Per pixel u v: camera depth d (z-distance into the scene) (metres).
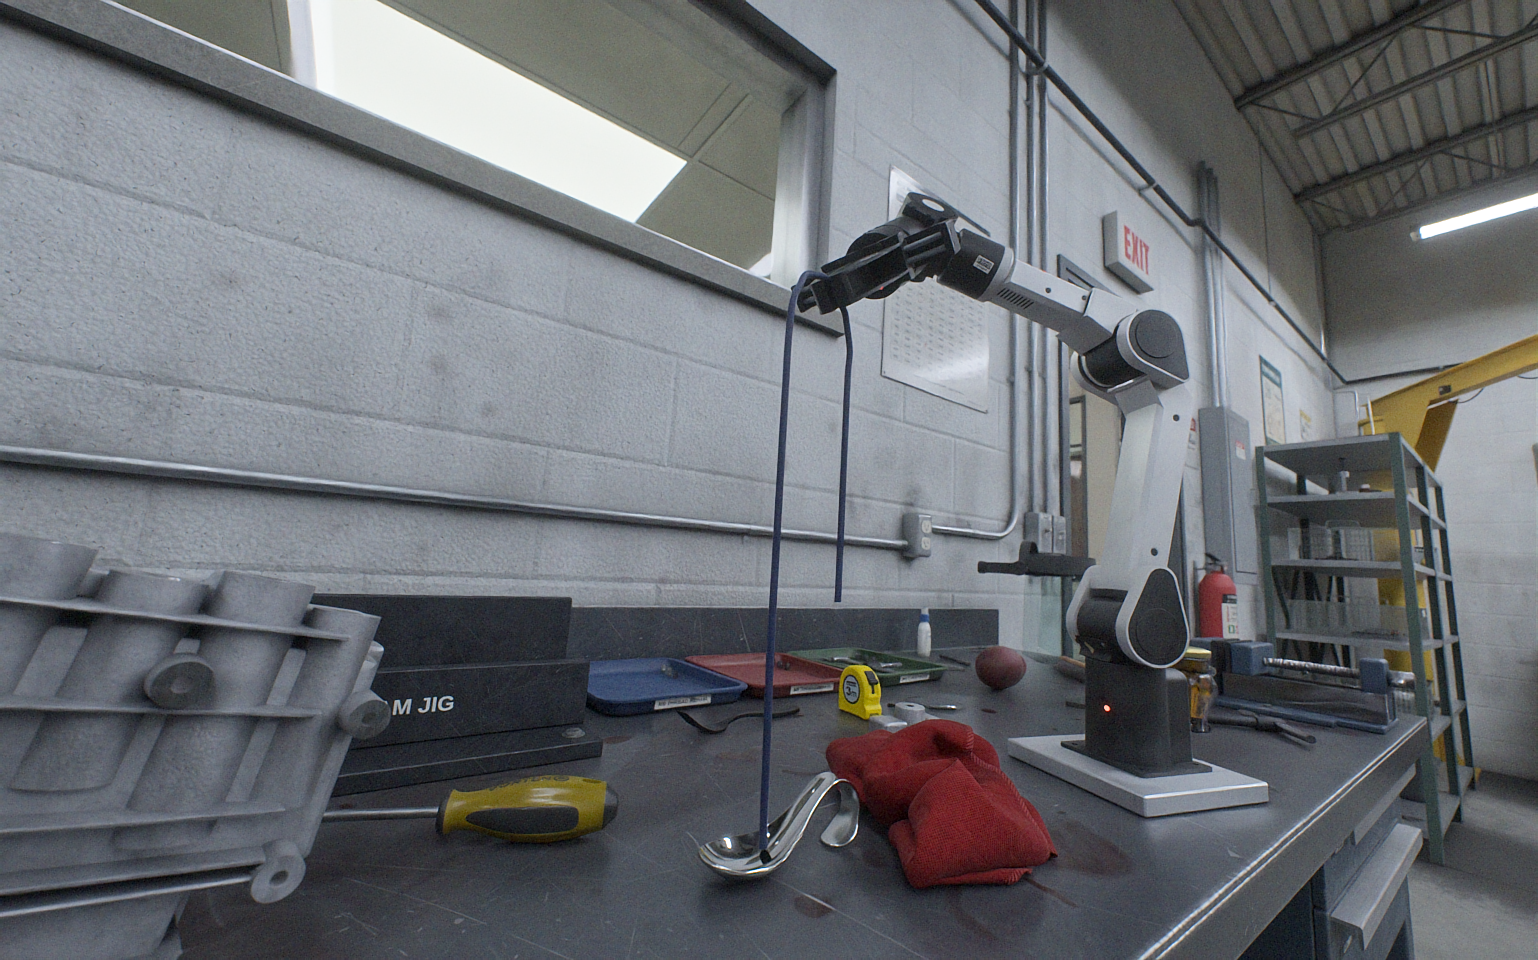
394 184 0.781
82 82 0.614
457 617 0.563
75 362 0.595
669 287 1.024
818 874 0.335
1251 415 3.143
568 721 0.544
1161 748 0.510
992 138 1.735
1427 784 2.372
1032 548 1.417
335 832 0.349
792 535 1.120
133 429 0.616
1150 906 0.322
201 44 0.655
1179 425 0.565
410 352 0.776
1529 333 3.789
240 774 0.223
